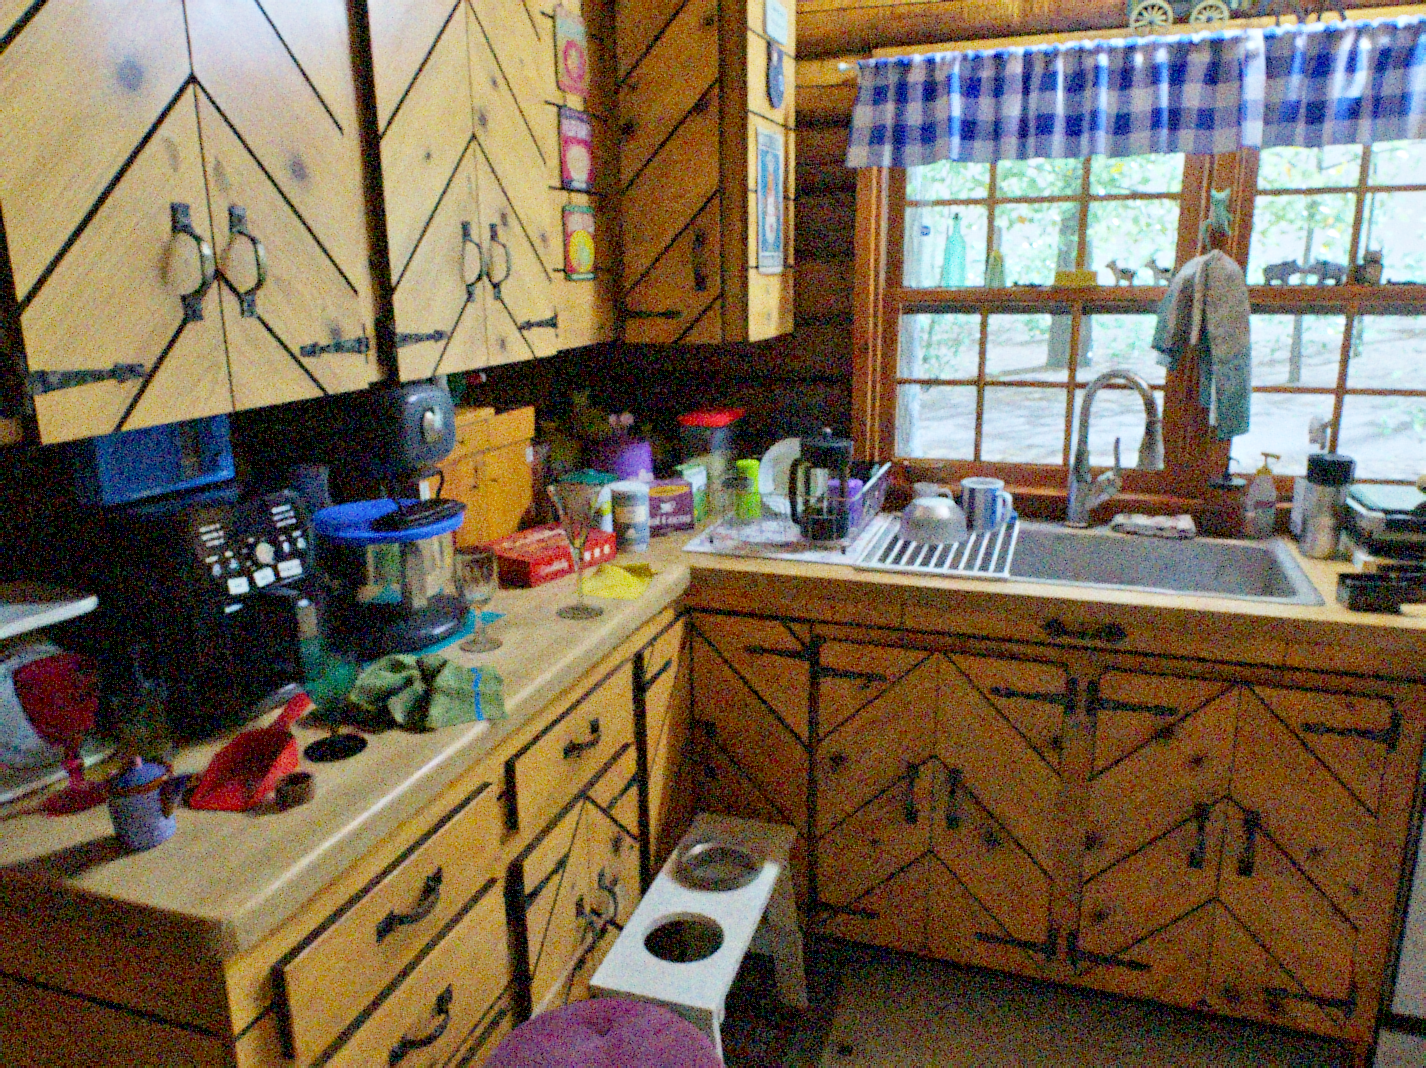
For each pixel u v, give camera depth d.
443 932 1.357
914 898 2.124
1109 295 2.352
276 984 1.068
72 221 1.048
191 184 1.184
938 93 2.278
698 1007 1.589
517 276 1.882
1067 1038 2.065
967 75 2.266
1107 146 2.199
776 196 2.337
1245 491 2.354
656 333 2.288
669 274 2.247
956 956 2.123
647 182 2.215
